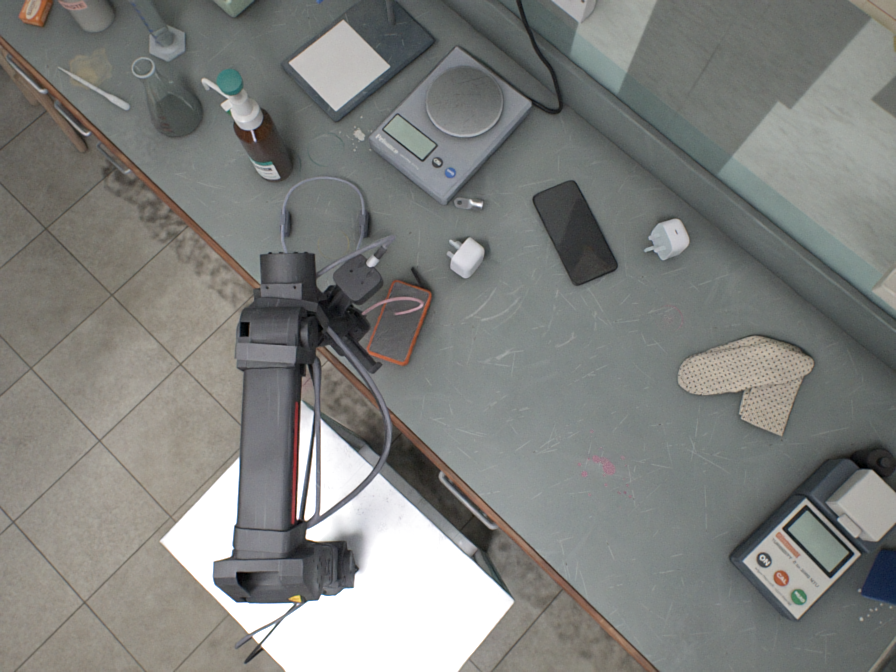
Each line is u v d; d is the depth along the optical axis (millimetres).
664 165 1138
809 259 1057
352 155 1200
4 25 1262
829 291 1072
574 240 1152
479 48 1243
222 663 1860
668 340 1123
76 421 2006
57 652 1871
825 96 829
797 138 910
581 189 1182
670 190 1180
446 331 1130
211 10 1265
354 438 1656
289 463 697
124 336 2060
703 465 1079
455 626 1081
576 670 1848
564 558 1051
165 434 1995
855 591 1037
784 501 1057
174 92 1230
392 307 1120
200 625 1881
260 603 733
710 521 1061
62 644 1875
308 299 795
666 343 1122
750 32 838
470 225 1170
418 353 1122
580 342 1124
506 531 1060
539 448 1087
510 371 1114
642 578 1044
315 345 772
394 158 1158
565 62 1135
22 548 1930
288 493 690
